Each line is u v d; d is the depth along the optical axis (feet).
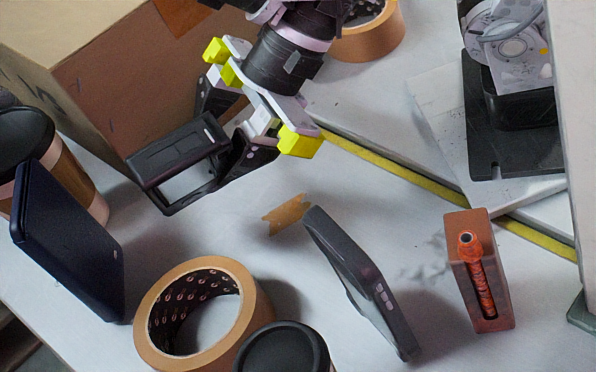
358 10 2.959
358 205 2.257
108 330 2.084
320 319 1.987
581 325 1.808
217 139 1.820
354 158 2.407
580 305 1.841
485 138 2.271
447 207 2.189
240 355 1.583
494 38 1.927
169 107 2.424
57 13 2.270
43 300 2.206
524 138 2.242
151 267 2.224
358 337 1.926
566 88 1.235
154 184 1.754
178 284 2.000
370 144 2.454
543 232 2.113
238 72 2.012
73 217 2.043
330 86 2.699
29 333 4.829
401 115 2.517
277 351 1.576
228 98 2.159
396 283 2.027
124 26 2.197
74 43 2.126
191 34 2.403
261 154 1.956
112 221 2.395
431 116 2.424
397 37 2.784
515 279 1.969
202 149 1.803
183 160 1.783
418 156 2.363
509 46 2.006
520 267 1.993
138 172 1.754
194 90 2.485
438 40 2.784
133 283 2.192
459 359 1.831
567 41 1.147
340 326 1.960
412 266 2.058
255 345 1.608
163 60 2.347
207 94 2.114
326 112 2.598
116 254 2.217
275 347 1.585
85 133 2.441
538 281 1.952
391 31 2.739
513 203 2.109
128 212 2.412
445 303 1.954
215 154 1.821
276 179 2.401
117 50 2.205
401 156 2.380
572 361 1.776
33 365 4.705
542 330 1.848
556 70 1.245
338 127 2.537
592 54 1.132
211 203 2.375
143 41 2.268
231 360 1.827
